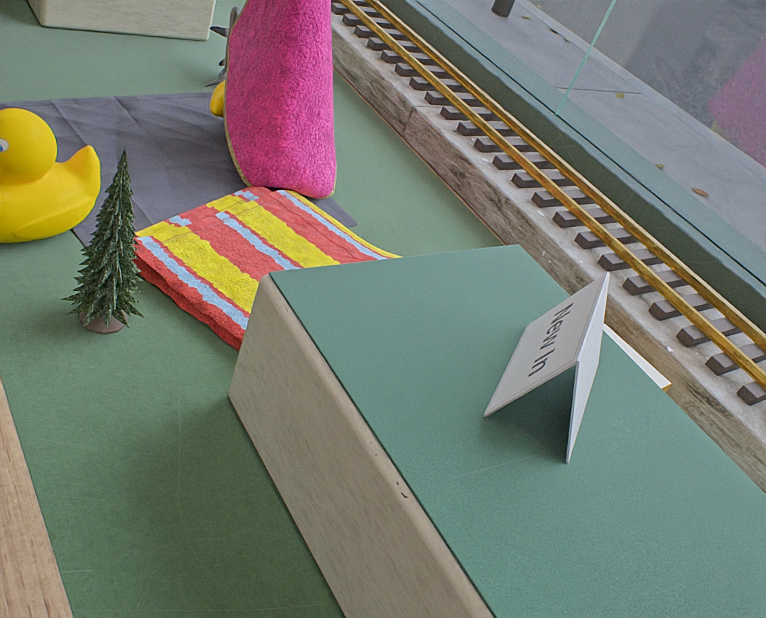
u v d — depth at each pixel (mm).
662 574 324
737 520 366
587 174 880
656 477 371
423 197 731
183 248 524
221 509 395
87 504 373
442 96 815
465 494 323
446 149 762
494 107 828
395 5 1126
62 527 360
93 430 407
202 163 645
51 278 484
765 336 616
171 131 670
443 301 428
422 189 743
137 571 355
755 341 618
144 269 510
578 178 747
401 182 740
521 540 313
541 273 488
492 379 388
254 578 372
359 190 701
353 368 360
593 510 340
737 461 548
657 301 619
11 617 322
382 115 842
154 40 805
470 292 444
